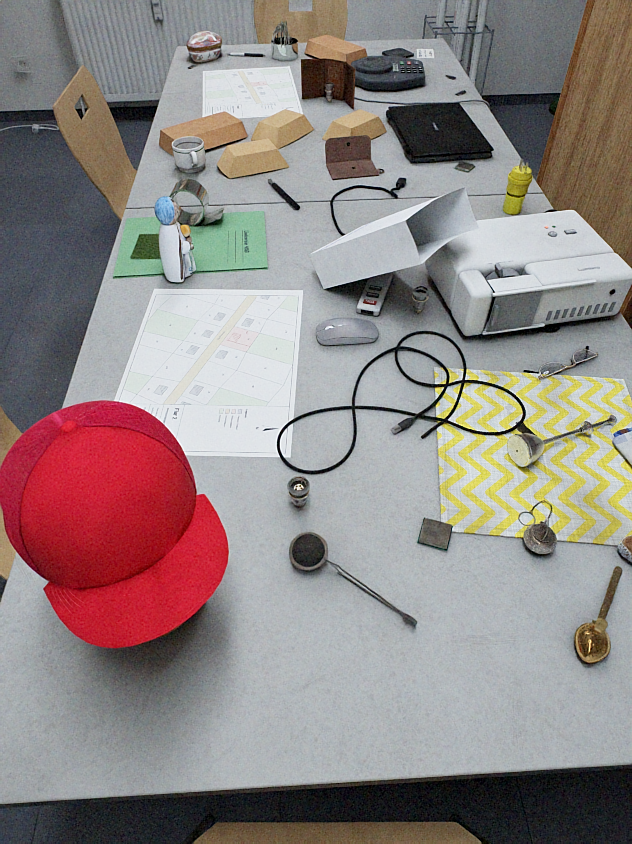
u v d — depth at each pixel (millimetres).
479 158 1528
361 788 1229
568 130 1781
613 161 1723
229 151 1475
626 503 812
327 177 1468
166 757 613
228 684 661
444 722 632
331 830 817
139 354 1034
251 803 1214
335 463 868
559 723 630
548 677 662
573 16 3321
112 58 3237
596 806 1203
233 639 695
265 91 1858
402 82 1828
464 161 1518
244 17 3123
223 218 1335
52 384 2046
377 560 762
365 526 796
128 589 528
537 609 715
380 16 3273
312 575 749
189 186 1261
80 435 524
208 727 632
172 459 552
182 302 1133
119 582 534
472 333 1026
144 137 3400
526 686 656
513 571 749
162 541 538
